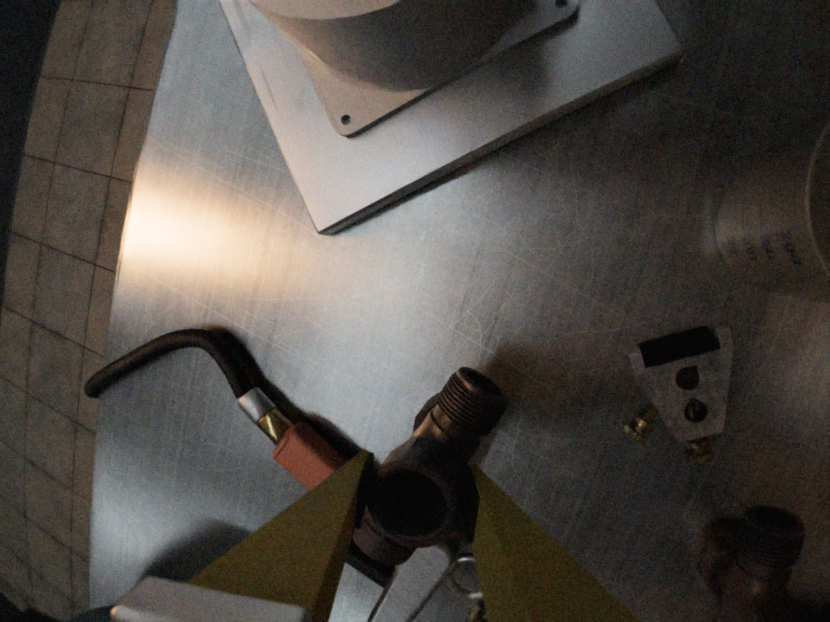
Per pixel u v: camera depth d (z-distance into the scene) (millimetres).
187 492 286
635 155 204
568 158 211
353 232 242
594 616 81
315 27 152
